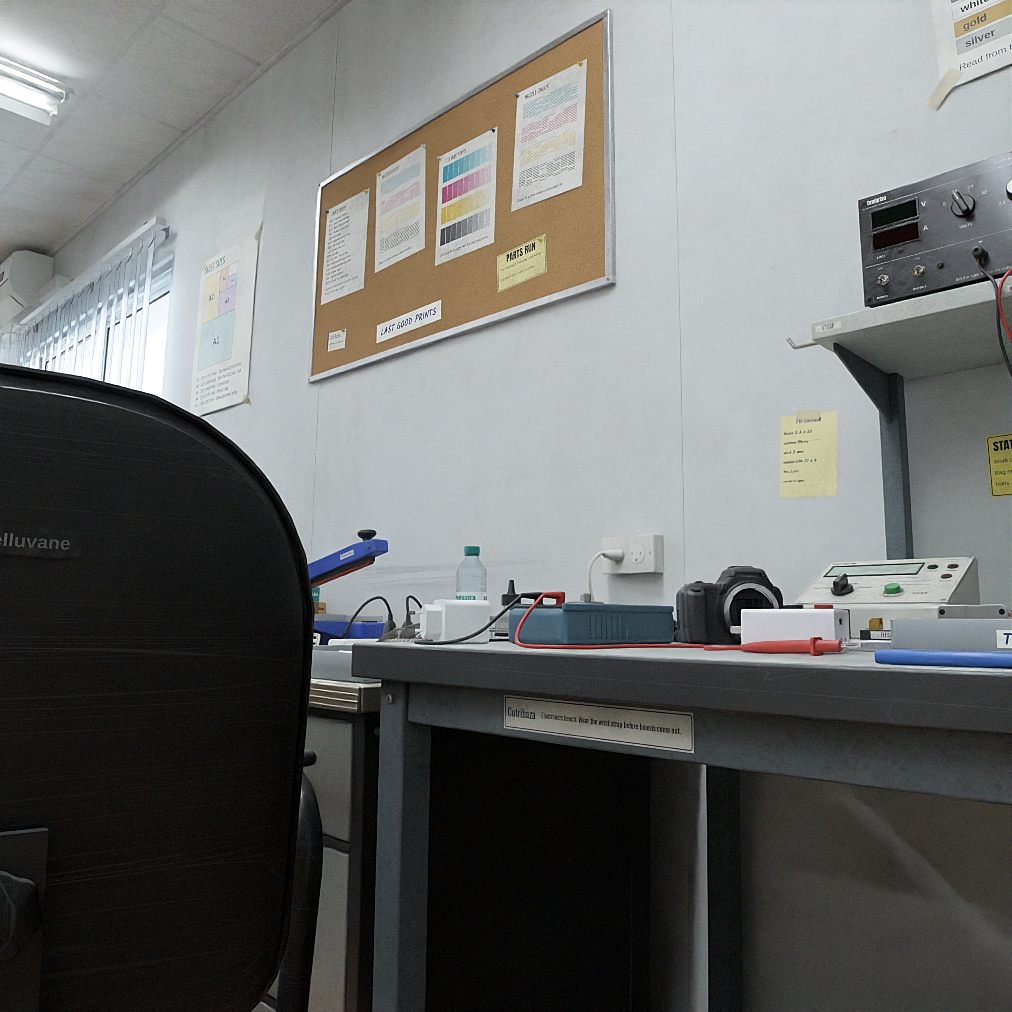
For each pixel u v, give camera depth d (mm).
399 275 2204
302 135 2682
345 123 2506
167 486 620
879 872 1223
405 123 2287
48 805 573
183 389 3086
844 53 1406
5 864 545
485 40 2086
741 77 1546
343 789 978
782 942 1312
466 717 801
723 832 1298
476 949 1054
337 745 995
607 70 1763
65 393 603
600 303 1726
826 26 1435
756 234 1490
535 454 1807
